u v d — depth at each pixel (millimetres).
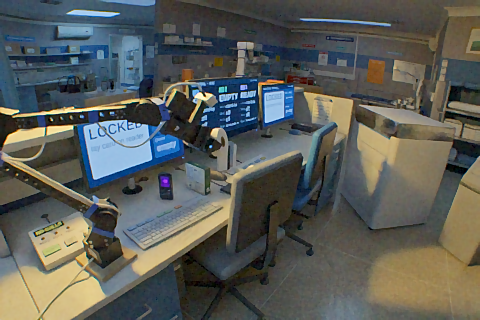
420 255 1854
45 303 571
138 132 1061
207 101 693
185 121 708
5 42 4739
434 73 4606
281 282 1646
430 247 1941
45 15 5300
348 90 7628
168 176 1106
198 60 5455
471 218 1673
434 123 1987
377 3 3869
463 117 3665
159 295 851
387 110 2348
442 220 2331
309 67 8135
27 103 5166
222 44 5913
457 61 3544
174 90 673
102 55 6972
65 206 1015
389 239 2076
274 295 1539
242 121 1653
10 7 4633
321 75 7986
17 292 590
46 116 546
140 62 8243
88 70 6751
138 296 765
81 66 6535
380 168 2075
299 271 1746
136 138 1058
